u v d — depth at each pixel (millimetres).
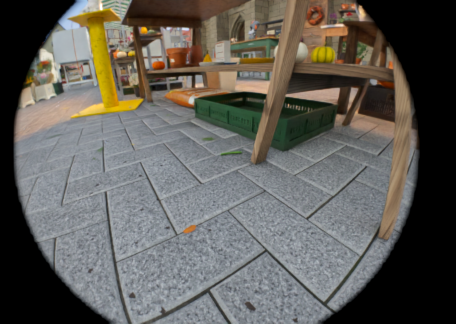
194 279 232
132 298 205
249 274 235
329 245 265
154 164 539
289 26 308
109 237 301
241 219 332
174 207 366
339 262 236
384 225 247
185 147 645
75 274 226
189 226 318
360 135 697
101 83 1326
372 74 257
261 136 454
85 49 4559
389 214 238
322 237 281
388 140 634
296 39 332
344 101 957
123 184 451
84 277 224
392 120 859
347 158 520
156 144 690
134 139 745
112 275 234
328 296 198
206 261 257
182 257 264
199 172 487
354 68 279
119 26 6693
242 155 569
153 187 440
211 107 874
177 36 10578
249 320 181
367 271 212
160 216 344
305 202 364
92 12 1024
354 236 274
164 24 1523
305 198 375
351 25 796
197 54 1533
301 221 317
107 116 1174
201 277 234
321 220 315
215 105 828
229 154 579
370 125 809
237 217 338
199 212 351
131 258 261
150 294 212
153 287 221
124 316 184
